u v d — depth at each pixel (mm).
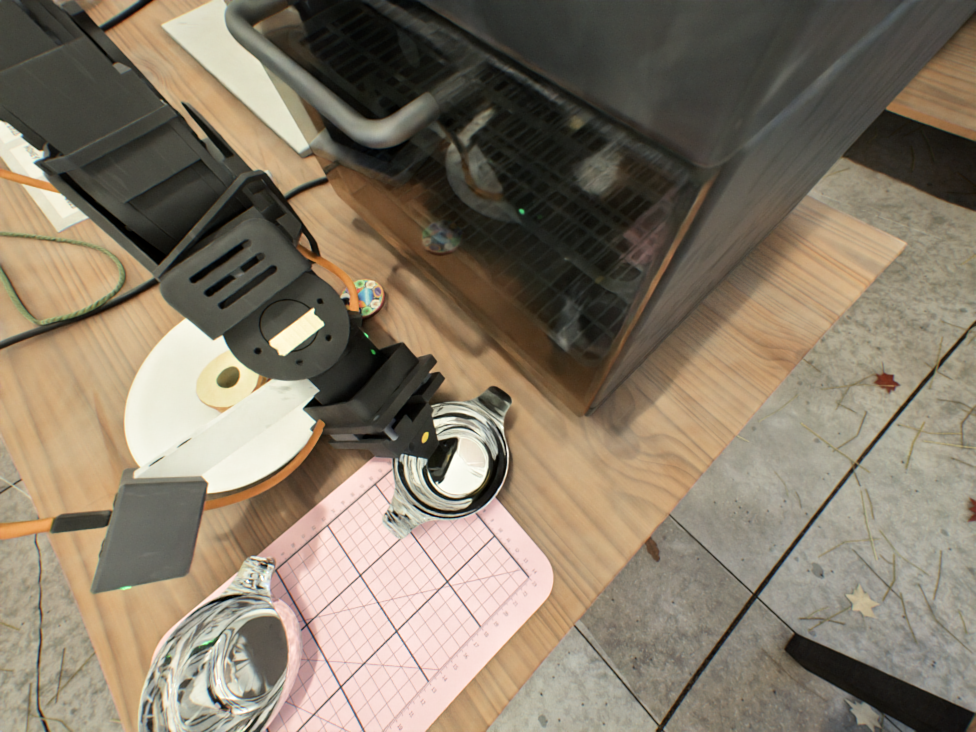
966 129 1129
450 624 292
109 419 378
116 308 427
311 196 472
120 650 306
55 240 464
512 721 936
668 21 78
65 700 1026
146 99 186
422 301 404
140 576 184
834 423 1142
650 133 97
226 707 282
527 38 105
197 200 213
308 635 296
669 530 1065
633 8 82
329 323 201
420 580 305
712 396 346
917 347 1211
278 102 524
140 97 185
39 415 385
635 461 330
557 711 937
